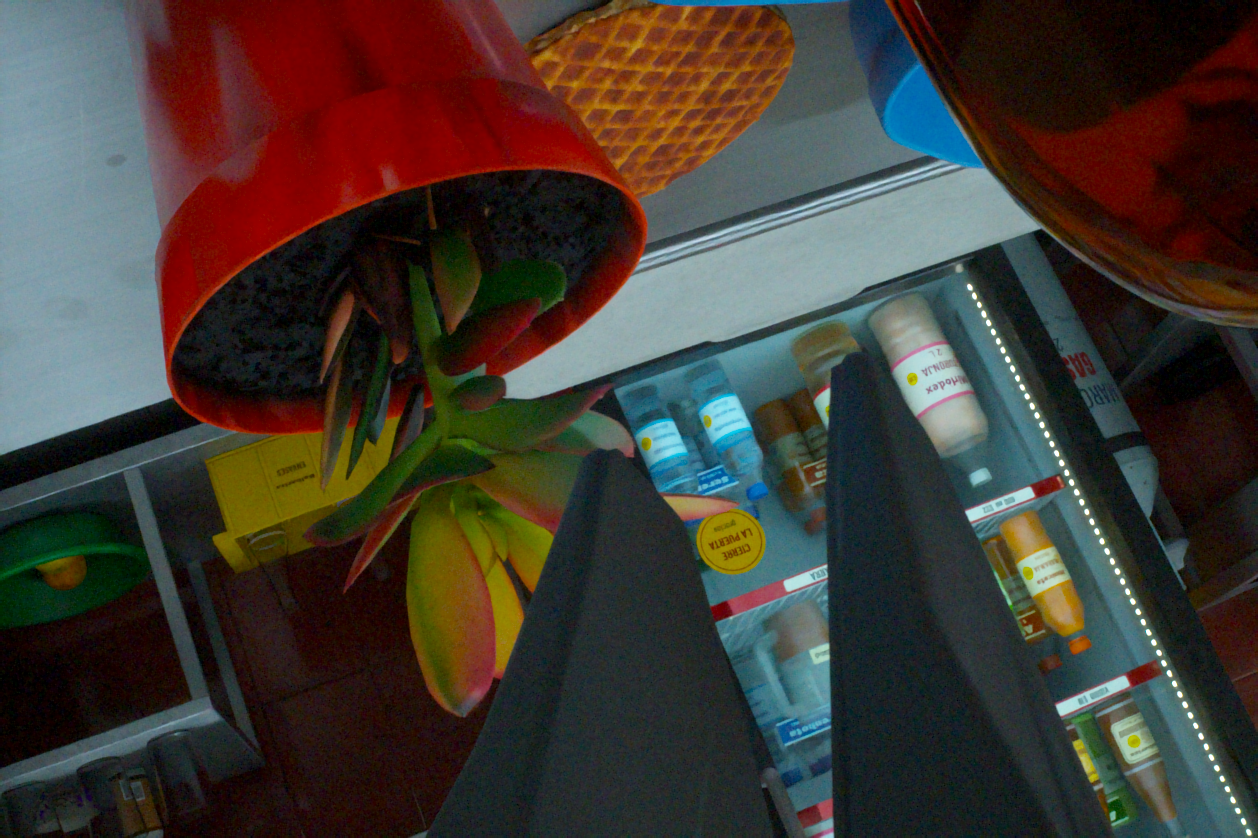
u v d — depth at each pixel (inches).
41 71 11.47
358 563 11.24
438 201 9.75
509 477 9.53
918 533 3.95
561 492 9.17
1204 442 117.35
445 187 9.71
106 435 95.55
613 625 4.57
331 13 9.78
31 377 15.71
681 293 33.83
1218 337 106.89
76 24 11.15
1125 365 108.25
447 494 10.22
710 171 17.61
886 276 38.10
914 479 4.21
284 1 9.85
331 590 107.14
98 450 97.05
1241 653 111.03
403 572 108.09
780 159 18.03
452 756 103.50
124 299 15.05
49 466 96.30
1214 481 116.17
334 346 10.36
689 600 5.01
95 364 16.02
